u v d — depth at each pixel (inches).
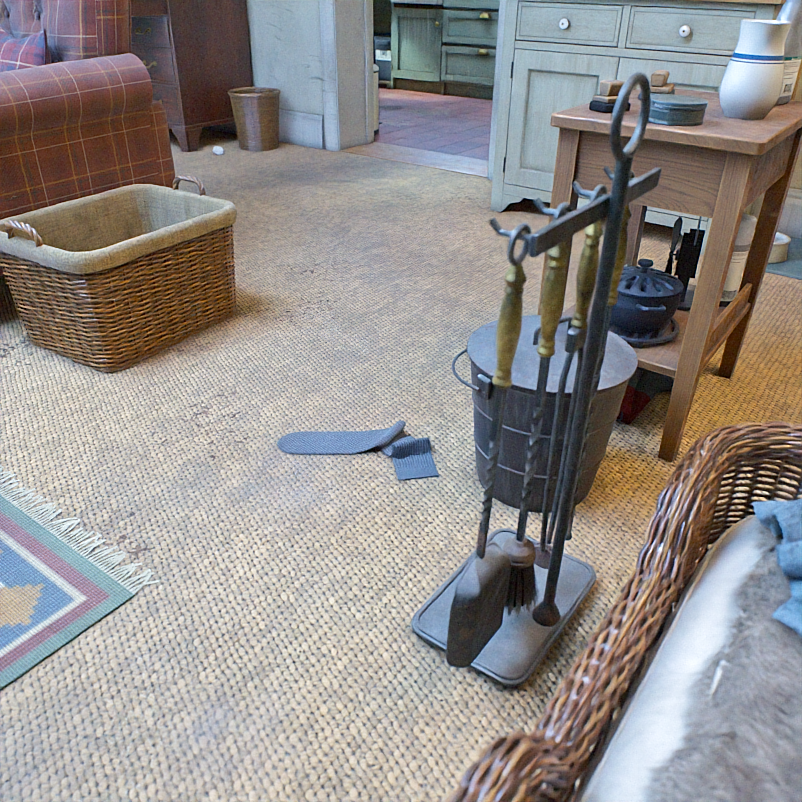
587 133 48.64
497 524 49.04
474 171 134.88
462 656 35.24
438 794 32.82
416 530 48.42
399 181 128.35
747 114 47.76
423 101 208.61
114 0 74.47
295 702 36.90
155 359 69.03
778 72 46.23
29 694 37.01
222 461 54.90
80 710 36.27
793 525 29.40
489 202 117.38
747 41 46.04
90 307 62.89
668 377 66.06
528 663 38.01
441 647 39.06
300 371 67.30
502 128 106.50
